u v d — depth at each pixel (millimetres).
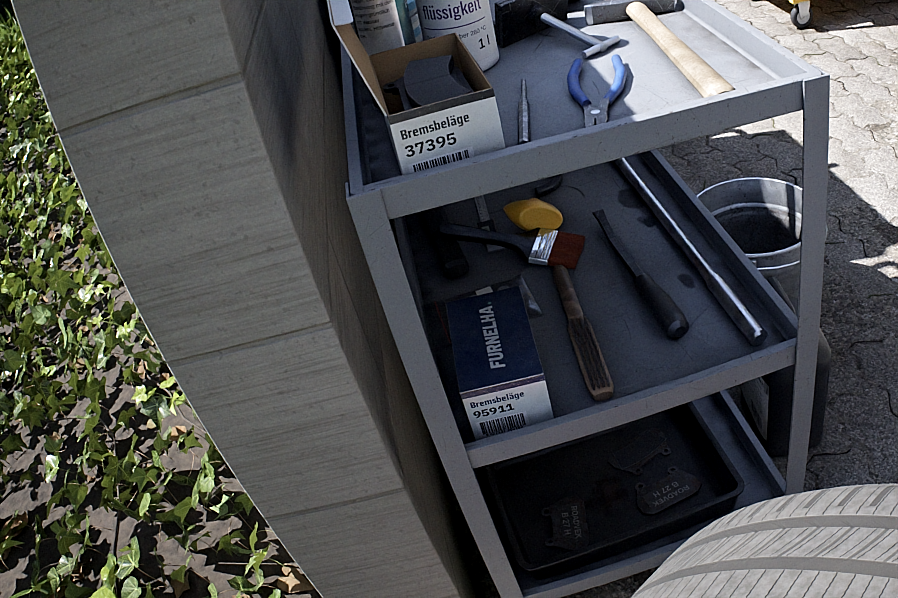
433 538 916
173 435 1541
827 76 748
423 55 820
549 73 905
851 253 1847
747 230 1751
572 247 1187
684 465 1225
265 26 741
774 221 1720
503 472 1255
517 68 929
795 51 2892
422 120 677
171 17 536
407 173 694
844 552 428
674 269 1125
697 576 493
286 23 910
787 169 2203
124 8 520
